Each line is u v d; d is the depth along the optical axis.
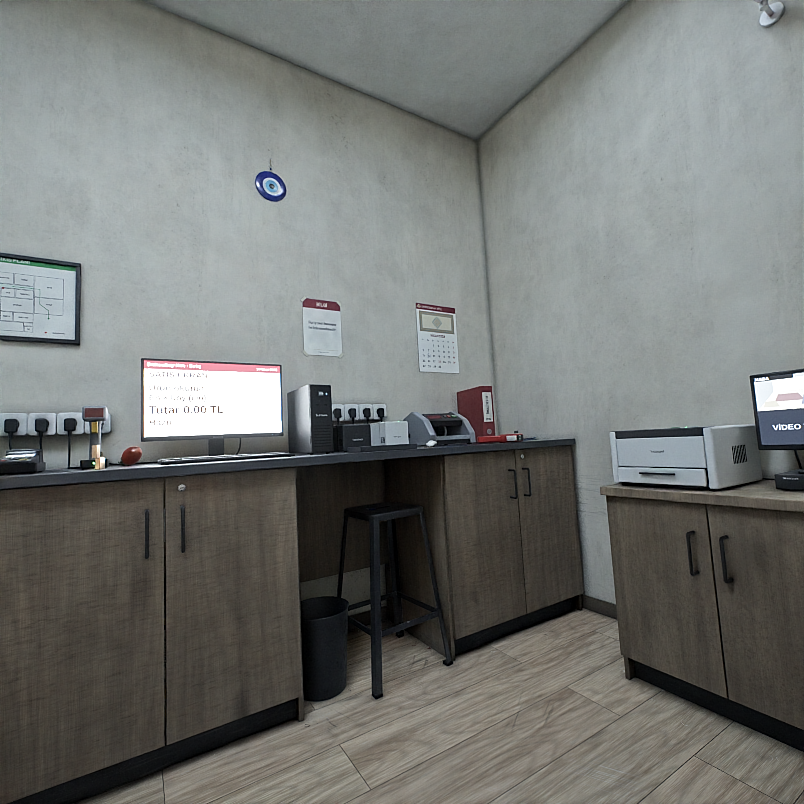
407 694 1.601
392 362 2.473
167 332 1.886
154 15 1.993
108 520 1.239
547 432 2.504
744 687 1.295
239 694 1.368
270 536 1.467
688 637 1.426
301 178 2.295
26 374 1.624
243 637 1.391
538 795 1.124
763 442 1.462
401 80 2.484
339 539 2.144
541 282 2.542
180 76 2.026
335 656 1.616
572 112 2.362
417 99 2.630
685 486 1.478
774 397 1.436
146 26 1.970
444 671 1.745
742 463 1.493
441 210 2.785
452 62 2.383
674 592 1.464
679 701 1.476
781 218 1.596
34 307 1.648
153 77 1.963
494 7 2.089
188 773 1.266
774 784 1.119
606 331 2.190
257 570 1.434
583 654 1.820
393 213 2.584
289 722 1.475
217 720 1.329
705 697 1.433
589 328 2.272
